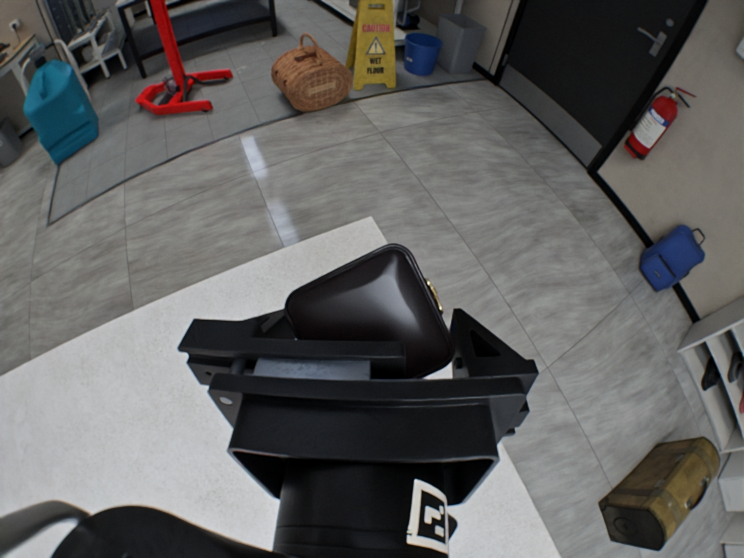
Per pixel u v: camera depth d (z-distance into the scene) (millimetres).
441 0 2157
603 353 1261
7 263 1205
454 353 151
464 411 92
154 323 403
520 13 1618
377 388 97
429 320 148
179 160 1603
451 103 1996
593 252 1520
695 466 702
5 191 1462
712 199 1061
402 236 1458
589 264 1481
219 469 328
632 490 853
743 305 921
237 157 1625
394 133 1786
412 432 88
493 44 1993
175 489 306
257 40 2352
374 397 94
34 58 1066
